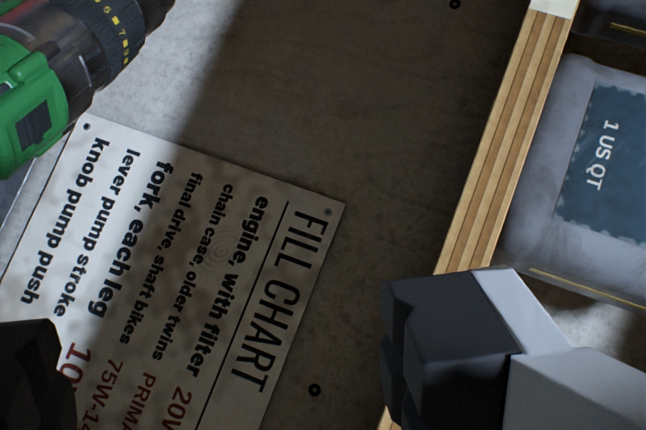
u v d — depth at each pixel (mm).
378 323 444
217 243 467
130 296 466
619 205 282
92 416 450
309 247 457
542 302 433
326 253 455
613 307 427
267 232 464
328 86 488
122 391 451
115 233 478
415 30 489
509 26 480
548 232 284
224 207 472
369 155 472
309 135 481
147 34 386
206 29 512
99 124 500
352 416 433
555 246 284
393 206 461
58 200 490
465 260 241
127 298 466
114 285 469
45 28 315
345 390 437
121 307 465
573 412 57
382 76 484
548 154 291
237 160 484
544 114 298
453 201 456
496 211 243
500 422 65
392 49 488
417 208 458
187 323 456
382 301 76
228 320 453
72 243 481
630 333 422
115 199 484
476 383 62
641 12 312
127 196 484
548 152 291
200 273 463
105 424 448
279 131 485
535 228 284
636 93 296
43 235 485
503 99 253
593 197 284
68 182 492
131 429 445
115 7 347
